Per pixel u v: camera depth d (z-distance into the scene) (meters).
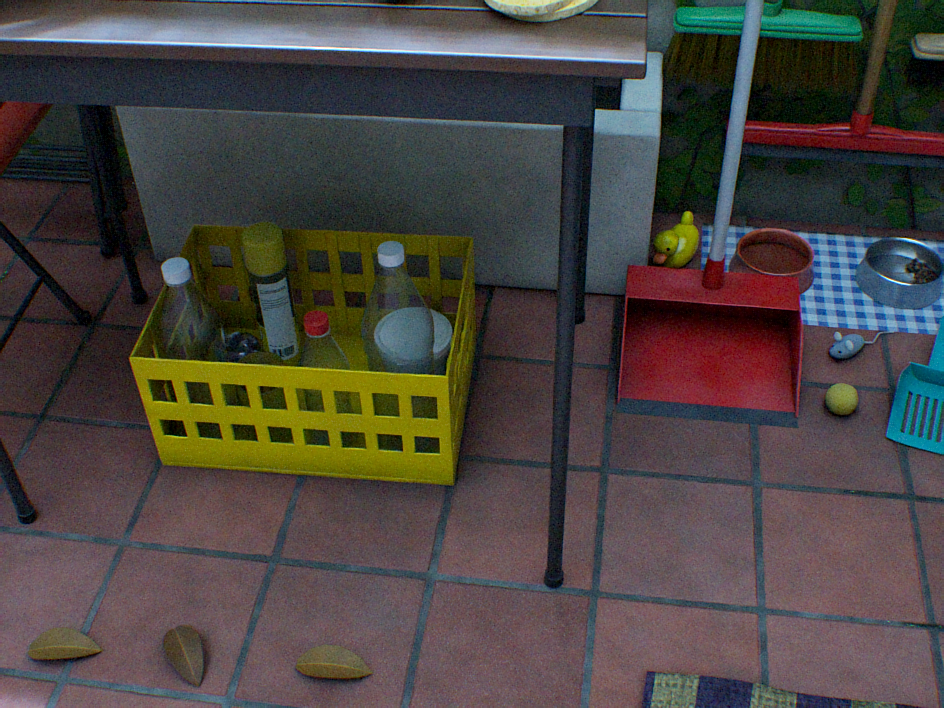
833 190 1.865
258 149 1.682
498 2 0.909
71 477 1.527
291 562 1.417
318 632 1.342
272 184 1.722
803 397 1.608
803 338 1.698
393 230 1.750
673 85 1.777
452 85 0.911
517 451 1.545
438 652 1.318
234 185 1.734
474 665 1.305
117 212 1.672
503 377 1.651
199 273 1.628
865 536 1.426
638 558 1.410
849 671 1.286
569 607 1.360
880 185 1.845
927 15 1.634
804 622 1.336
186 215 1.788
